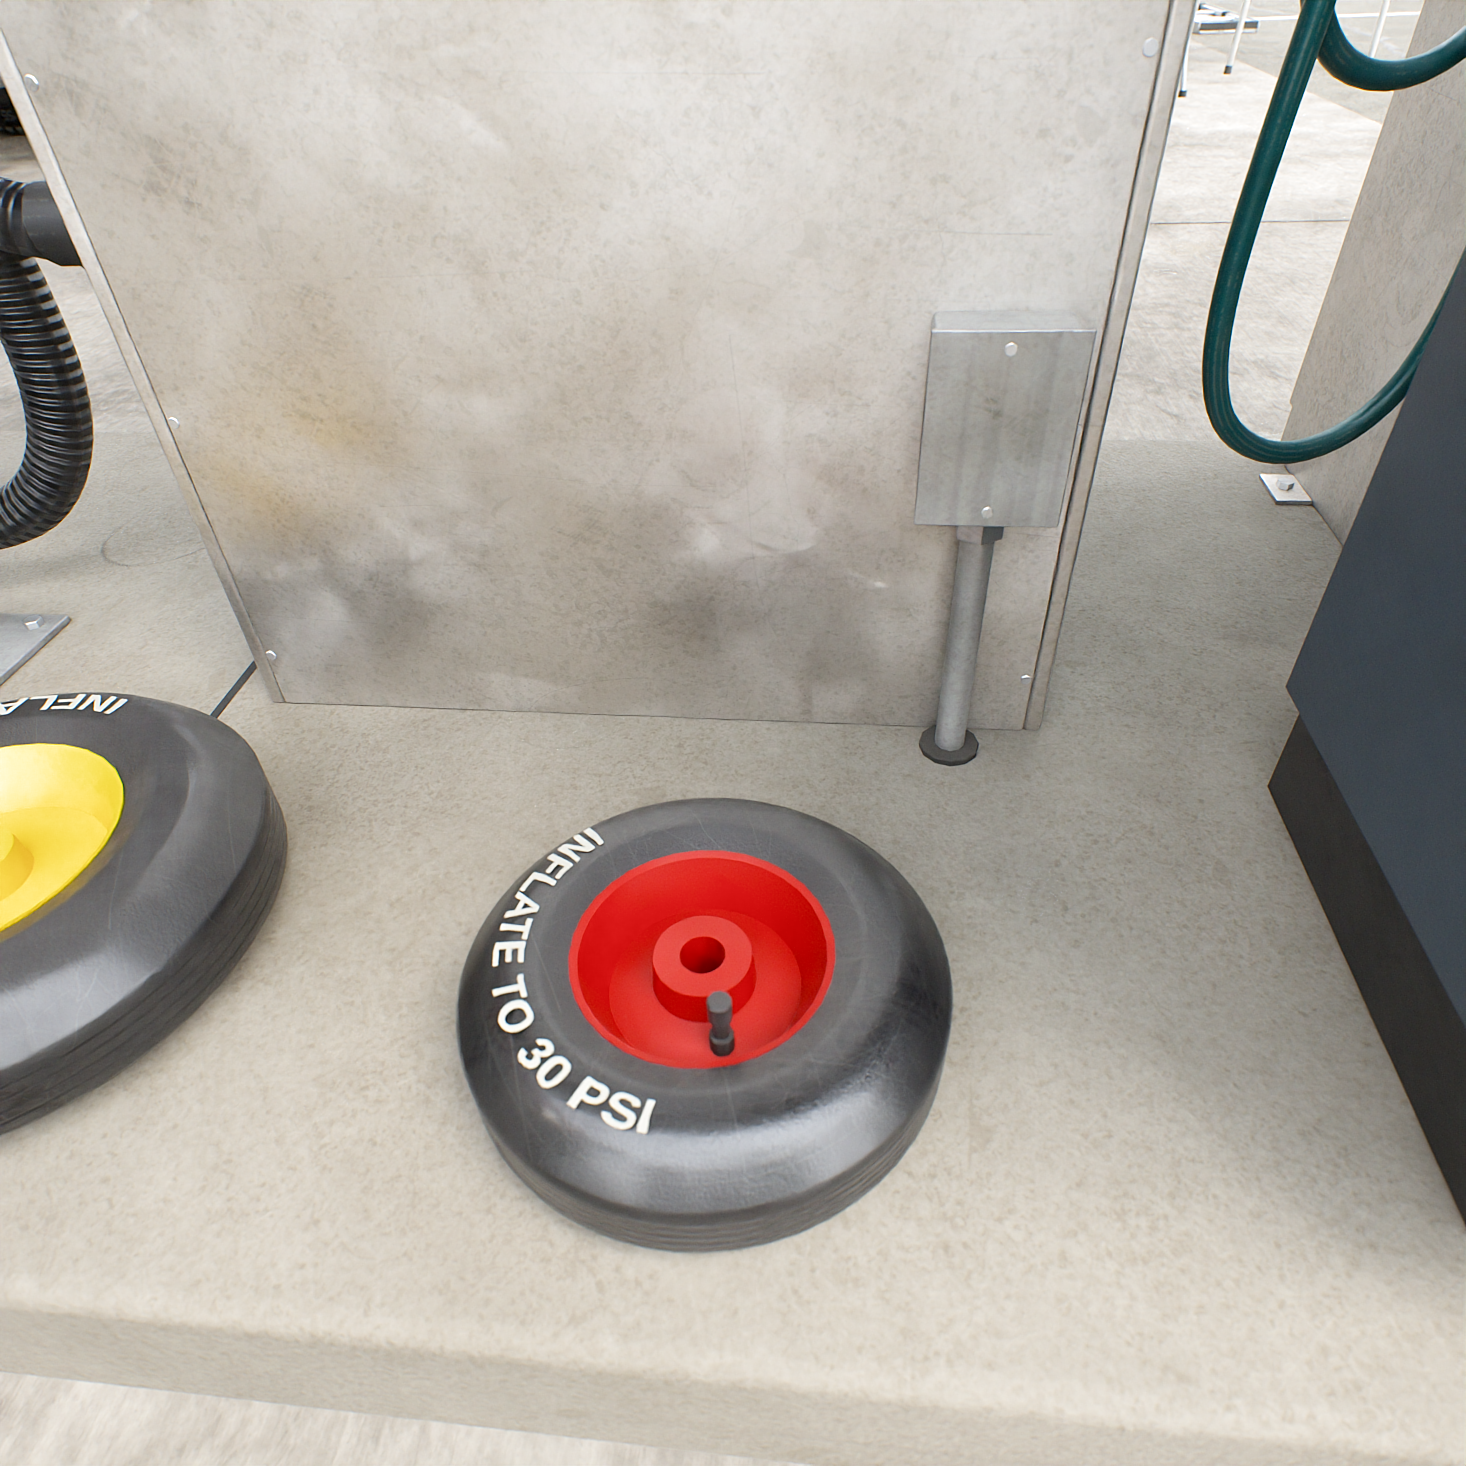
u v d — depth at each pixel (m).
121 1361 0.510
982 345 0.526
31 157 3.553
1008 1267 0.459
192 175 0.554
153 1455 0.516
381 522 0.689
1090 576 0.915
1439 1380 0.418
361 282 0.583
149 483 1.144
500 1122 0.456
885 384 0.590
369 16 0.496
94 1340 0.491
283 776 0.742
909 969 0.490
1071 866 0.645
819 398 0.599
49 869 0.594
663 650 0.735
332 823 0.702
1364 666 0.554
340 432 0.647
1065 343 0.521
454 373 0.613
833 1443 0.475
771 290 0.562
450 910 0.636
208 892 0.552
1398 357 0.855
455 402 0.625
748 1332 0.442
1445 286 0.791
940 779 0.713
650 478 0.646
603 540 0.680
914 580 0.675
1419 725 0.500
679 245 0.551
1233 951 0.590
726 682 0.749
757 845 0.560
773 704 0.758
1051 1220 0.475
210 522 0.704
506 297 0.580
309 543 0.706
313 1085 0.544
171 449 0.668
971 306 0.556
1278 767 0.678
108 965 0.507
